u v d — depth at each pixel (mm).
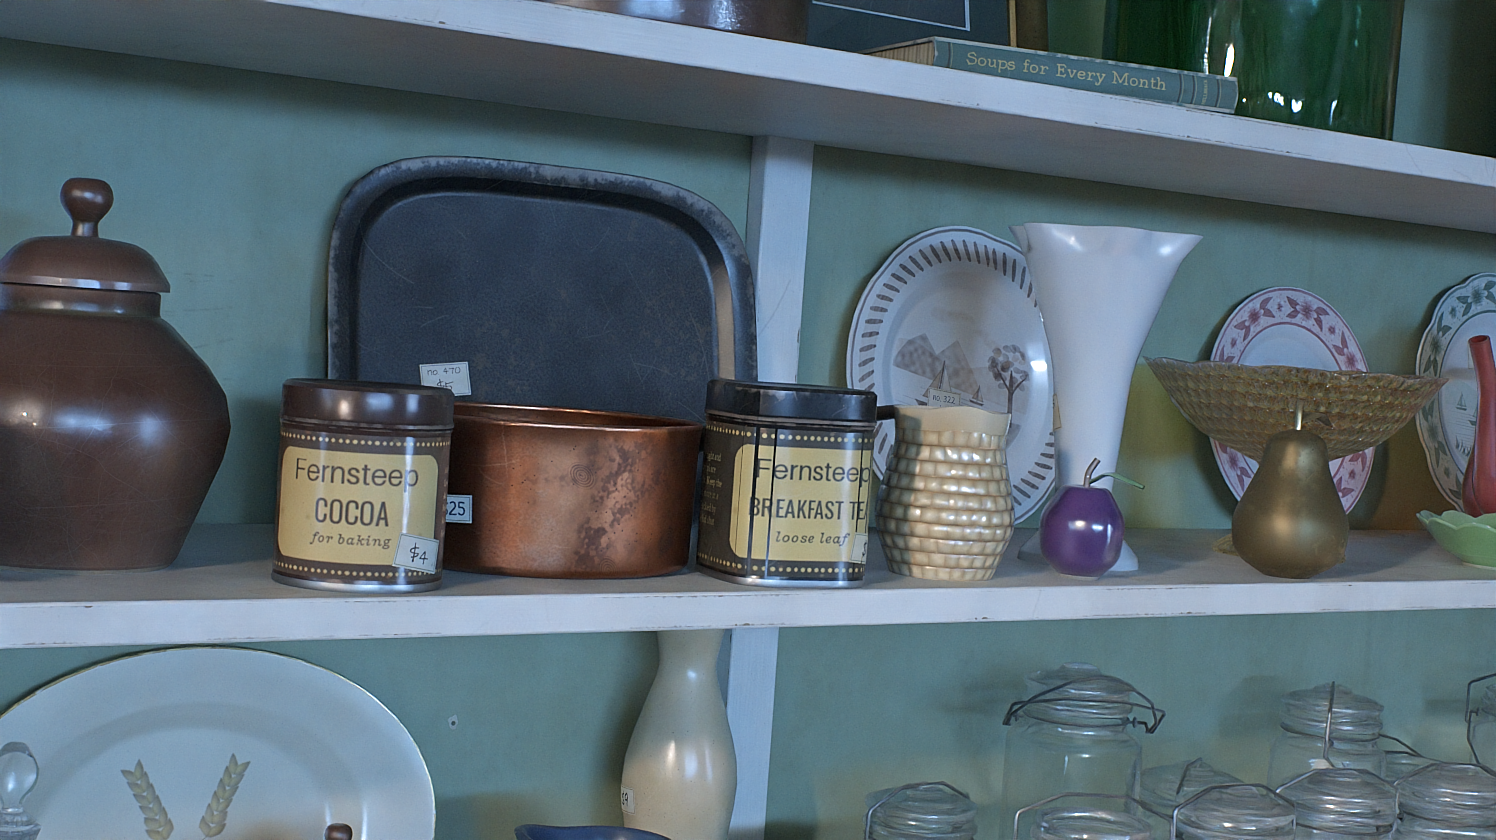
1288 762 1756
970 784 1562
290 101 1228
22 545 960
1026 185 1547
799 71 1076
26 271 972
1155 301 1313
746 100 1186
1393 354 1791
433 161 1265
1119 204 1601
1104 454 1324
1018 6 1460
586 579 1085
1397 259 1784
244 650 1217
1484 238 1847
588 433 1070
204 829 1215
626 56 1023
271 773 1240
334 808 1258
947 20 1429
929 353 1491
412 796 1273
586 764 1375
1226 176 1461
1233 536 1352
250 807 1231
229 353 1219
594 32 1008
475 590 1014
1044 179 1557
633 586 1070
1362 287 1762
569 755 1367
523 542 1067
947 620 1158
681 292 1373
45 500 951
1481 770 1902
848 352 1438
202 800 1216
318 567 975
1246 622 1715
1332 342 1727
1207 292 1661
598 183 1332
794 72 1074
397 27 974
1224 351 1652
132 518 972
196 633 919
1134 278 1295
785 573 1107
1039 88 1167
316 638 951
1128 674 1644
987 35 1445
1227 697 1709
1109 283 1294
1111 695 1636
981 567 1198
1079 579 1247
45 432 941
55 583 939
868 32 1386
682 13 1076
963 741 1555
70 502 954
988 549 1194
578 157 1337
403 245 1264
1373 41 1746
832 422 1110
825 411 1109
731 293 1384
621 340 1343
